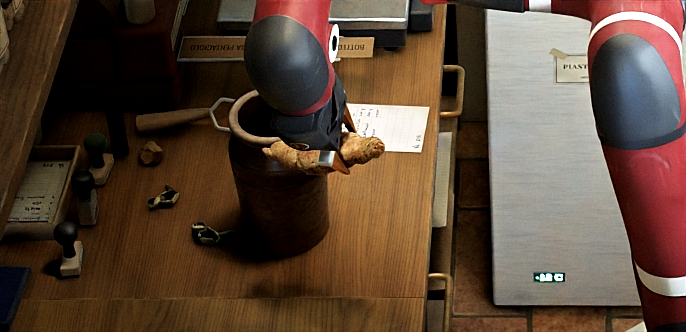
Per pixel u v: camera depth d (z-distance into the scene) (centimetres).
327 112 237.9
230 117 270.0
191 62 314.0
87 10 297.7
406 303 270.6
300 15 229.2
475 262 405.6
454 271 403.9
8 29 244.1
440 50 315.2
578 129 364.1
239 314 269.7
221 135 299.6
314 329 267.1
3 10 242.3
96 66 300.5
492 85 358.4
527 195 373.9
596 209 375.6
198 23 322.2
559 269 384.9
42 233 281.4
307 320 268.5
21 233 281.5
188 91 308.2
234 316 269.4
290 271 276.0
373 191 288.8
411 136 298.3
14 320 269.9
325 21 231.9
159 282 274.9
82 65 300.4
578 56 354.1
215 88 308.6
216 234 280.5
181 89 306.5
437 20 321.6
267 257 278.3
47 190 289.7
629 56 216.9
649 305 238.1
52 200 287.9
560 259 383.4
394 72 310.9
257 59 226.8
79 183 279.3
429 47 315.9
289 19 228.2
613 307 394.8
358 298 271.5
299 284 273.9
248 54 228.0
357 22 309.9
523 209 376.0
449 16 420.3
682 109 220.9
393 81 309.1
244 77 310.7
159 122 298.7
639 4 222.2
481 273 403.1
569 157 368.1
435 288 335.1
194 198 288.5
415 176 291.2
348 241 280.5
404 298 271.3
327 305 270.6
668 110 219.2
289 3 229.5
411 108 303.6
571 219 377.2
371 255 278.2
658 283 232.9
